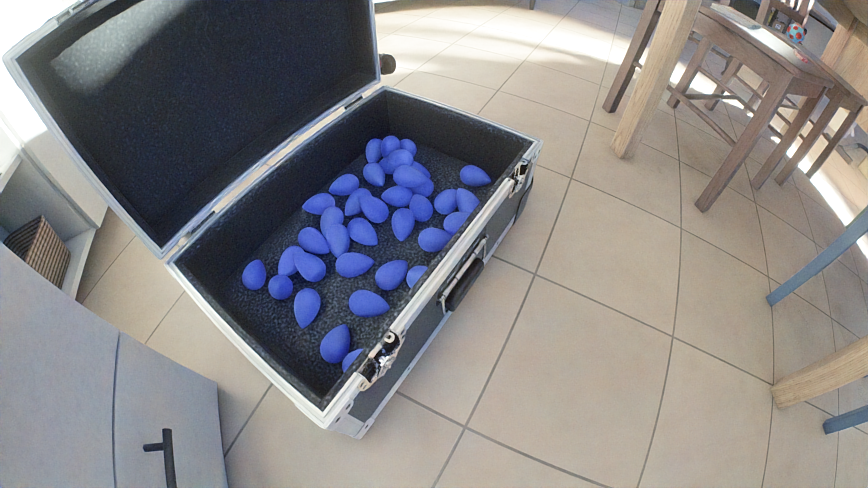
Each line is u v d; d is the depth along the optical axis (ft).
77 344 0.712
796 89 1.371
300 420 1.570
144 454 0.858
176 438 1.087
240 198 1.599
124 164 1.105
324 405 1.062
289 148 2.742
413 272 1.603
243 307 1.631
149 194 1.293
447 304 1.596
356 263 1.650
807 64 1.359
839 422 1.144
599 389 1.648
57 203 1.640
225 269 1.684
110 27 0.736
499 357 1.766
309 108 1.866
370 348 1.178
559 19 4.952
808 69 1.228
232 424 1.530
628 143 2.530
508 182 1.639
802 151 2.253
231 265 1.712
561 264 2.085
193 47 1.112
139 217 1.169
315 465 1.448
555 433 1.535
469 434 1.549
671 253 2.136
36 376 0.506
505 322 1.877
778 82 1.312
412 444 1.523
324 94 1.955
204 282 1.582
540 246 2.160
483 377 1.708
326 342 1.413
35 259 1.388
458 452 1.501
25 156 1.229
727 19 1.455
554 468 1.437
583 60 3.881
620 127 2.545
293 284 1.707
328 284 1.712
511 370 1.726
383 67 2.195
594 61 3.898
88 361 0.744
